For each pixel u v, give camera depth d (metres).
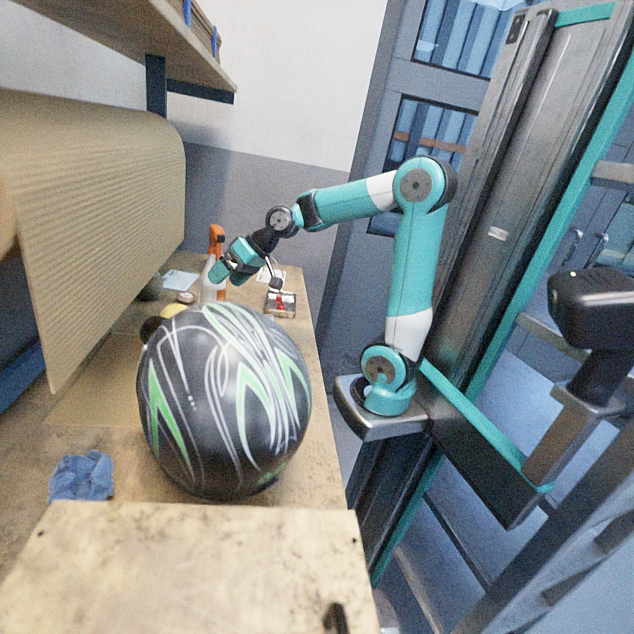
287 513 0.325
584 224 1.732
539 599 0.912
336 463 0.608
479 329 0.660
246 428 0.410
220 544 0.290
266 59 1.204
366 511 1.101
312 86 1.253
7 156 0.255
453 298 0.764
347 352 1.987
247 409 0.411
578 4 0.522
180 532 0.293
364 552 1.113
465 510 0.823
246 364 0.428
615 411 0.438
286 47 1.192
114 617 0.236
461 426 0.664
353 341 1.957
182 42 0.521
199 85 1.145
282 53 1.199
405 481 0.870
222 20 1.144
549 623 1.207
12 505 0.452
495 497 0.594
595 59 0.473
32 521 0.440
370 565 1.044
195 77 0.953
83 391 0.649
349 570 0.289
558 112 0.552
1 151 0.251
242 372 0.421
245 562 0.281
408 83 1.382
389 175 0.603
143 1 0.355
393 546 0.967
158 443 0.437
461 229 0.699
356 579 0.284
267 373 0.436
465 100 1.427
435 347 0.818
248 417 0.411
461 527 0.781
